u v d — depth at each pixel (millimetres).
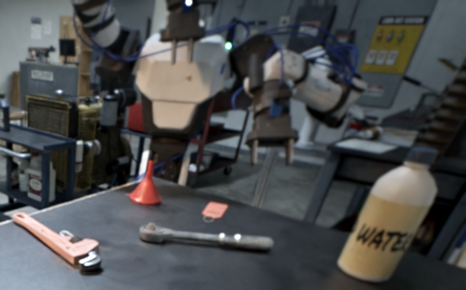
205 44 1165
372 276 667
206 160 4285
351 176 2168
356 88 1056
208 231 842
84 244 717
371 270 663
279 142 1005
